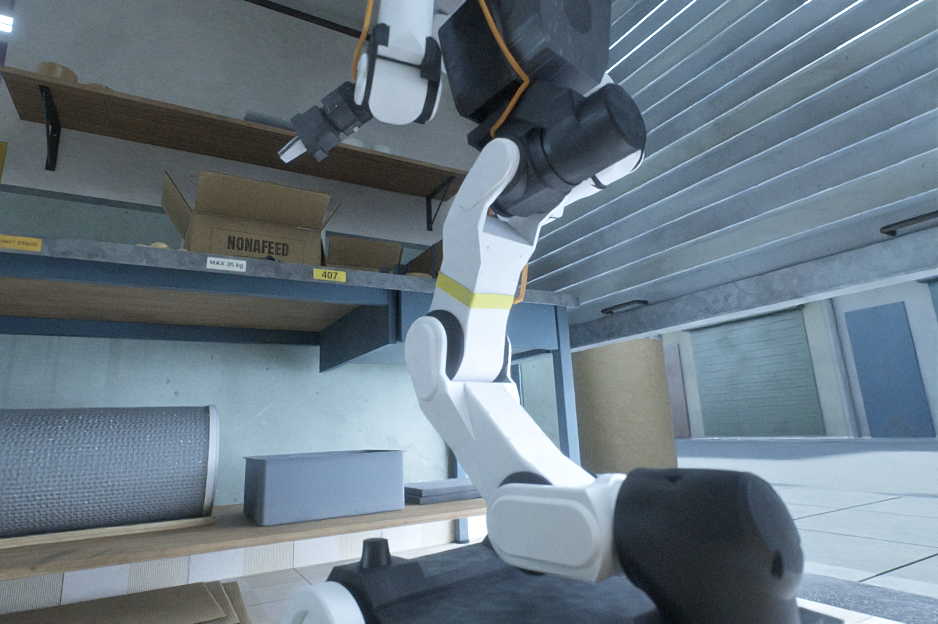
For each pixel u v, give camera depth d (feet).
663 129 5.148
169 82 6.160
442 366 3.043
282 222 4.909
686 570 1.928
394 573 2.688
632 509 2.136
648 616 2.088
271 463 4.098
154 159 5.894
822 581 4.443
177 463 4.054
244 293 3.841
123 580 4.930
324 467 4.284
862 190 3.613
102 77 5.820
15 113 5.349
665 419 9.509
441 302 3.300
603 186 3.721
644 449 9.185
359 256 5.821
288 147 3.640
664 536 2.004
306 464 4.222
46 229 5.260
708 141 4.706
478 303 3.126
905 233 3.402
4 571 2.946
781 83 4.191
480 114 3.264
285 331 6.032
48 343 5.065
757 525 1.852
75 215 5.407
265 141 5.932
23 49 5.509
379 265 5.932
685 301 4.765
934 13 3.340
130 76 5.965
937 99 3.304
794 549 1.899
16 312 4.743
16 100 5.051
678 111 5.043
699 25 4.885
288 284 3.993
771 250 4.129
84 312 4.846
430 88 2.778
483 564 3.010
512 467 2.706
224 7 6.698
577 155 2.708
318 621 2.430
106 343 5.293
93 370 5.192
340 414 6.275
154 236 5.722
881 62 3.599
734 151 4.470
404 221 7.291
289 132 5.837
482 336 3.185
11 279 3.806
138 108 5.250
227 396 5.723
